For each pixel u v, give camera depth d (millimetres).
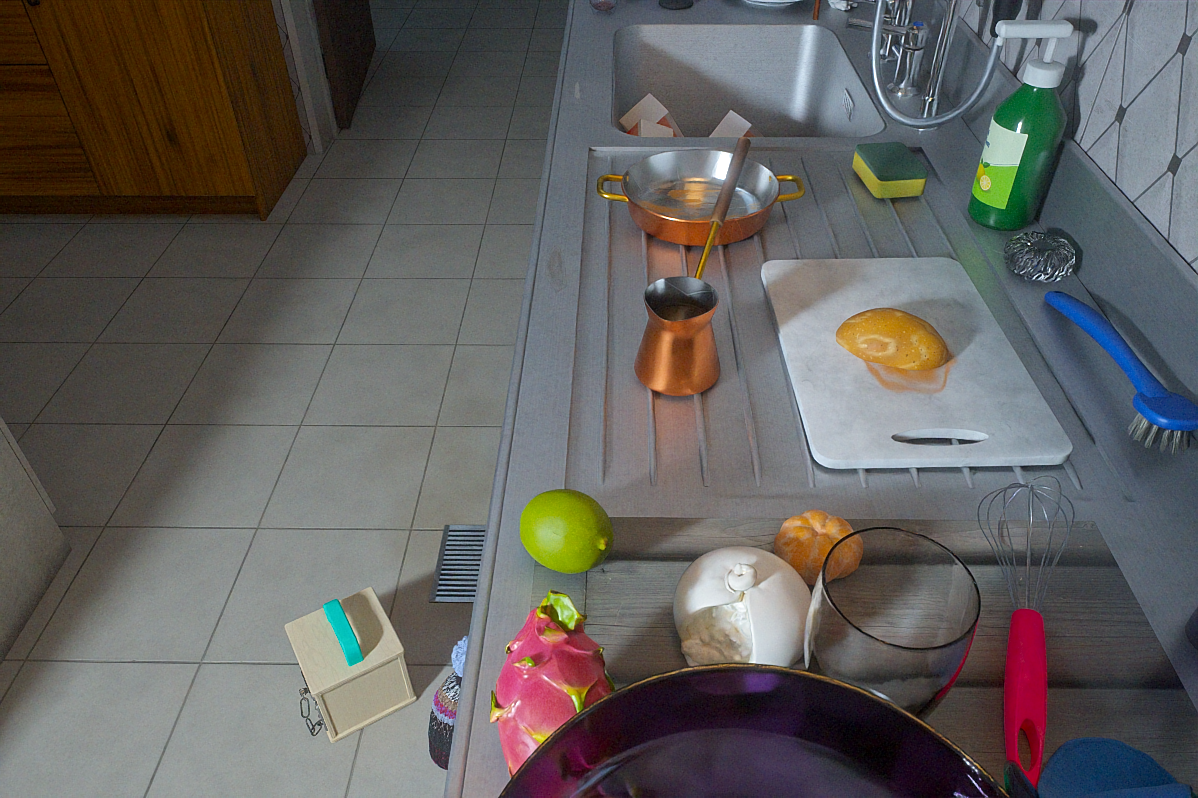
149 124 2696
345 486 1987
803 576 631
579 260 1002
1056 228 1014
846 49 1526
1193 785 533
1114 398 810
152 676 1620
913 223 1073
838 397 800
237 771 1481
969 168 1172
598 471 748
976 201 1047
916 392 805
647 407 812
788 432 787
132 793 1454
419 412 2180
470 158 3277
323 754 1503
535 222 1070
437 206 2994
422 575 1794
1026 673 565
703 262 845
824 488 734
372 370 2309
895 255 1016
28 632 1696
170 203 2939
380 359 2345
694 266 1001
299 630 1509
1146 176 868
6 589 1654
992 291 958
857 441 756
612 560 668
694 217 1072
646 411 811
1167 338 807
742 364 857
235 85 2691
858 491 731
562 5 4695
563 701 497
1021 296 939
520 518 652
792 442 777
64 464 2049
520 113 3595
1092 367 845
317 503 1948
